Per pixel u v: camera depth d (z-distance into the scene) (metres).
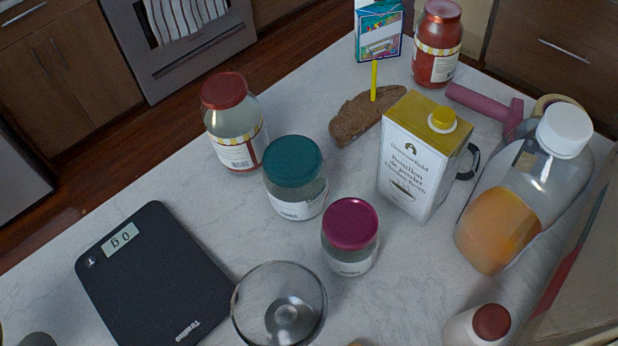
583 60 1.474
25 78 1.315
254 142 0.524
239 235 0.493
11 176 1.248
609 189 0.332
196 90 2.029
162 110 1.919
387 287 0.430
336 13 2.545
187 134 1.789
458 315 0.366
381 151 0.470
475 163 0.545
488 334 0.291
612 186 0.329
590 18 1.400
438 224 0.493
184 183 0.560
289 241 0.486
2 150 1.184
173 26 1.681
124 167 1.635
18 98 1.318
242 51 2.276
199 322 0.384
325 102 0.686
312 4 2.648
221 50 2.078
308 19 2.505
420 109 0.428
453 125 0.404
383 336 0.383
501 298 0.403
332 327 0.395
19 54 1.259
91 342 0.364
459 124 0.407
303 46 2.285
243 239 0.489
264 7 2.219
